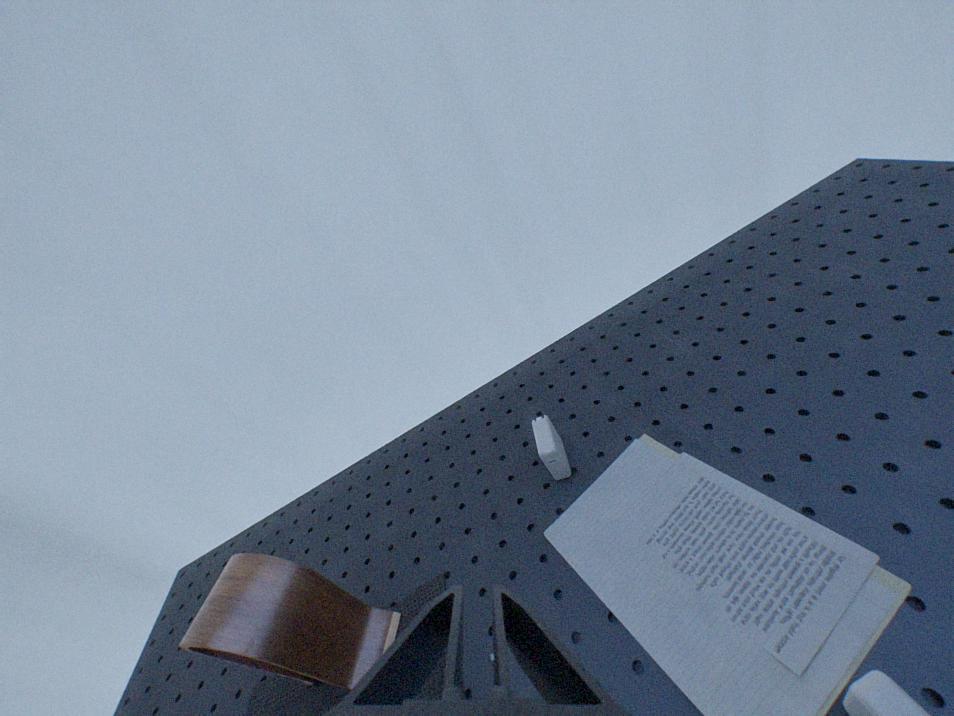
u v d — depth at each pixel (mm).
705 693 356
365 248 898
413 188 854
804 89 942
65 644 1038
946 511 370
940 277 539
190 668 695
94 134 686
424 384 1143
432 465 769
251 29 662
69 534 1129
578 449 627
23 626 988
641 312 796
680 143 941
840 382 503
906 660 318
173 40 647
